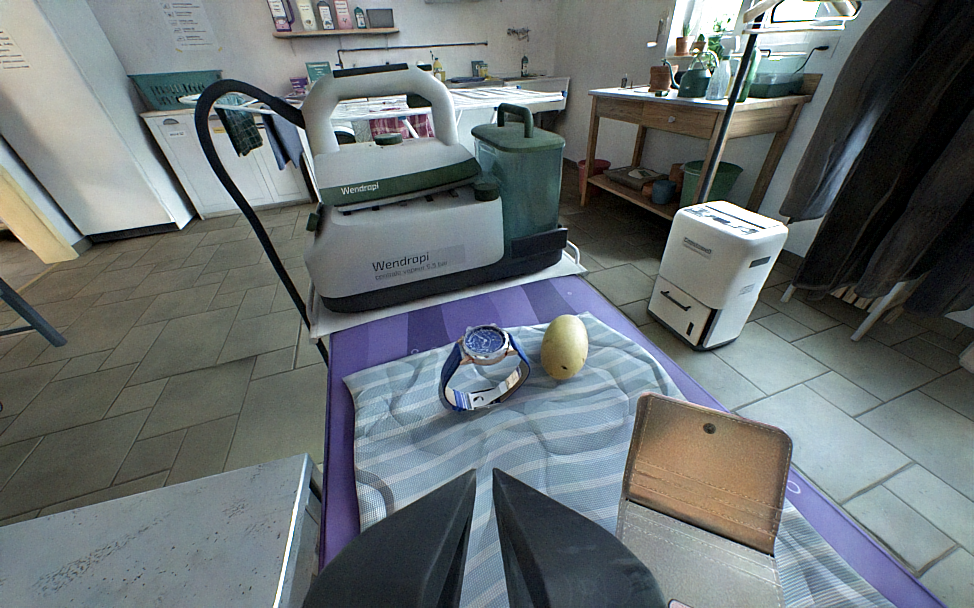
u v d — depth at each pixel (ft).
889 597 0.704
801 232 6.220
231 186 1.486
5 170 7.263
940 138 2.406
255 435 4.083
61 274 7.733
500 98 4.615
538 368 1.246
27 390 4.862
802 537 0.784
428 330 1.455
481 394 1.144
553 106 11.391
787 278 6.208
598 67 10.166
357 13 9.356
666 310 5.025
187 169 9.315
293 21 9.087
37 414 4.502
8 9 6.437
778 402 4.103
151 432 4.189
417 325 1.487
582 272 1.859
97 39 7.961
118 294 6.895
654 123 6.584
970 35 2.021
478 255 1.652
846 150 2.923
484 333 1.011
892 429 3.754
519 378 1.083
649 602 0.181
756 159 6.647
